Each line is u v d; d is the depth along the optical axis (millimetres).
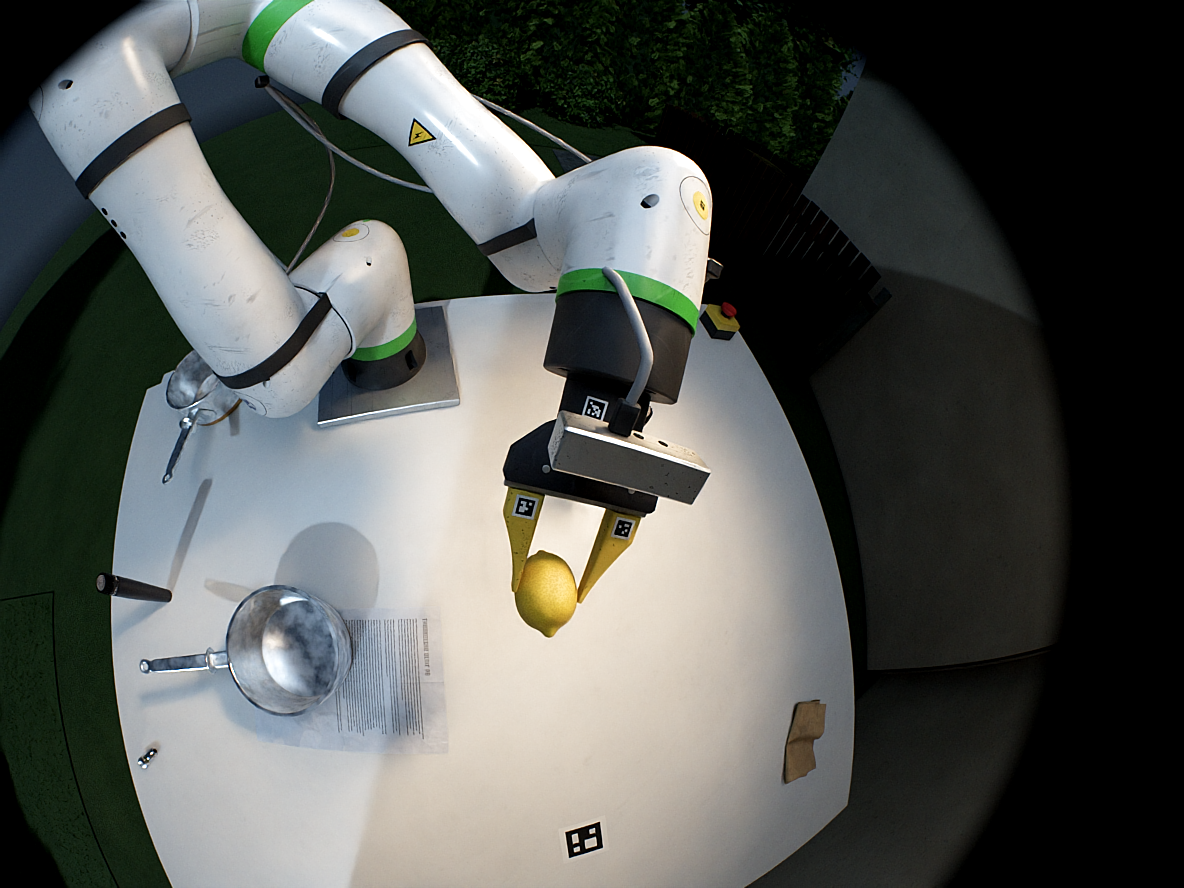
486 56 2358
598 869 352
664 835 366
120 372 1695
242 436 559
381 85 135
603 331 182
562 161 2635
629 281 165
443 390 565
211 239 179
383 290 382
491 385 590
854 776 611
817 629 460
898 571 1021
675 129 1905
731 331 632
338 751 413
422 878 350
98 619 1190
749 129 2649
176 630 452
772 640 459
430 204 2172
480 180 209
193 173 130
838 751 374
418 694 443
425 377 573
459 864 361
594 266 174
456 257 1909
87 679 1079
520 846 372
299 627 460
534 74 3085
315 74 116
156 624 452
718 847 345
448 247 1948
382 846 367
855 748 756
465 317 642
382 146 2818
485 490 532
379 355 499
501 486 534
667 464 167
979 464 439
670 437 569
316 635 458
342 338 366
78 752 918
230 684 433
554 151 2765
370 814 385
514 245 249
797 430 1594
